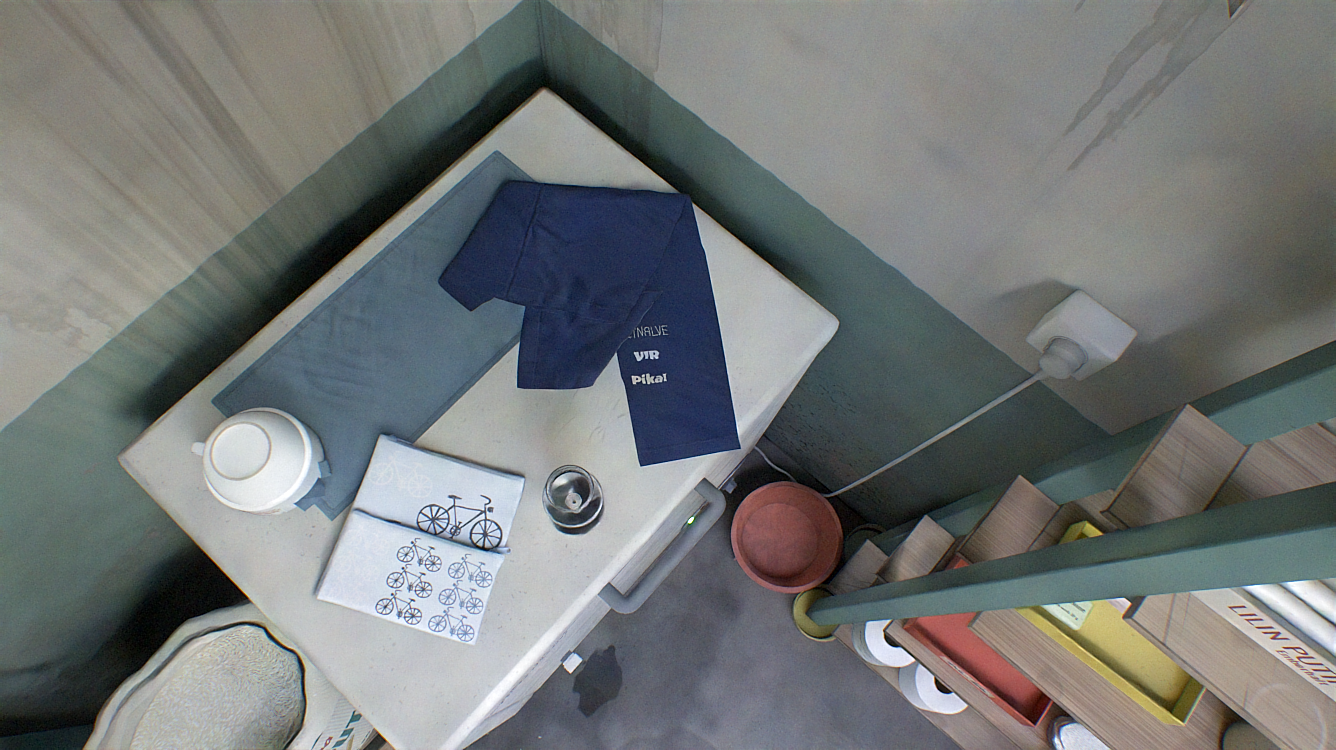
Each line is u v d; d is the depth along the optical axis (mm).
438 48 1068
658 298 1062
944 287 988
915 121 817
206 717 1276
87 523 1182
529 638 935
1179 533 604
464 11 1057
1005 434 1143
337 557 938
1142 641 972
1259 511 533
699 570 1798
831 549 1763
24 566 1137
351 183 1119
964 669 1238
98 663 1498
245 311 1131
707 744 1694
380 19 955
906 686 1540
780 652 1753
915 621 1256
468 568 938
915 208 917
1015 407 1075
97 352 968
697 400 1023
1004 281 903
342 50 942
